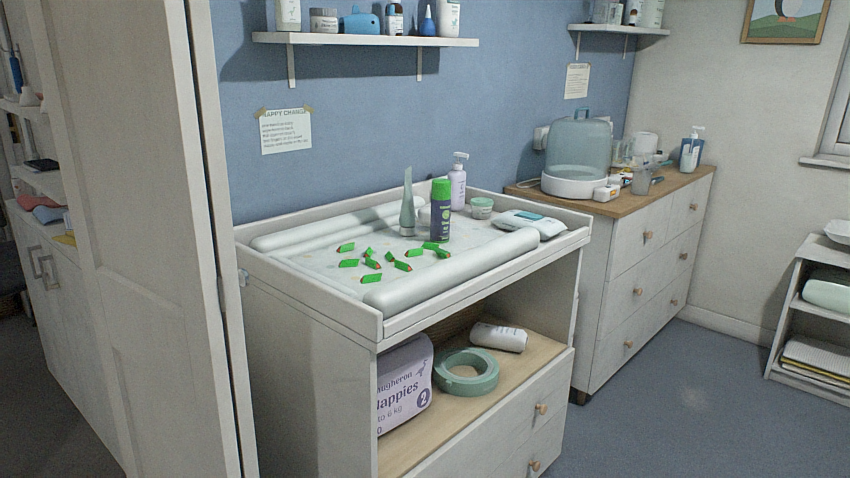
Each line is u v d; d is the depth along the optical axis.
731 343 2.709
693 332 2.804
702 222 2.727
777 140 2.447
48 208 1.629
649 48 2.722
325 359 1.112
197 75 0.752
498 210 1.756
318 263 1.268
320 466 1.242
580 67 2.382
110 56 0.833
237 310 0.894
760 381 2.405
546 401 1.638
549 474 1.854
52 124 1.008
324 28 1.237
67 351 1.695
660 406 2.220
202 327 0.868
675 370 2.470
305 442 1.264
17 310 2.818
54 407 2.121
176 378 0.981
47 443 1.935
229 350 0.907
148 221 0.904
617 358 2.257
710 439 2.040
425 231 1.500
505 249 1.300
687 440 2.031
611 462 1.914
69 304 1.515
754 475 1.873
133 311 1.016
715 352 2.625
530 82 2.121
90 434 1.984
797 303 2.282
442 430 1.314
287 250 1.297
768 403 2.256
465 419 1.354
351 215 1.477
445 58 1.725
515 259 1.300
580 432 2.059
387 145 1.632
